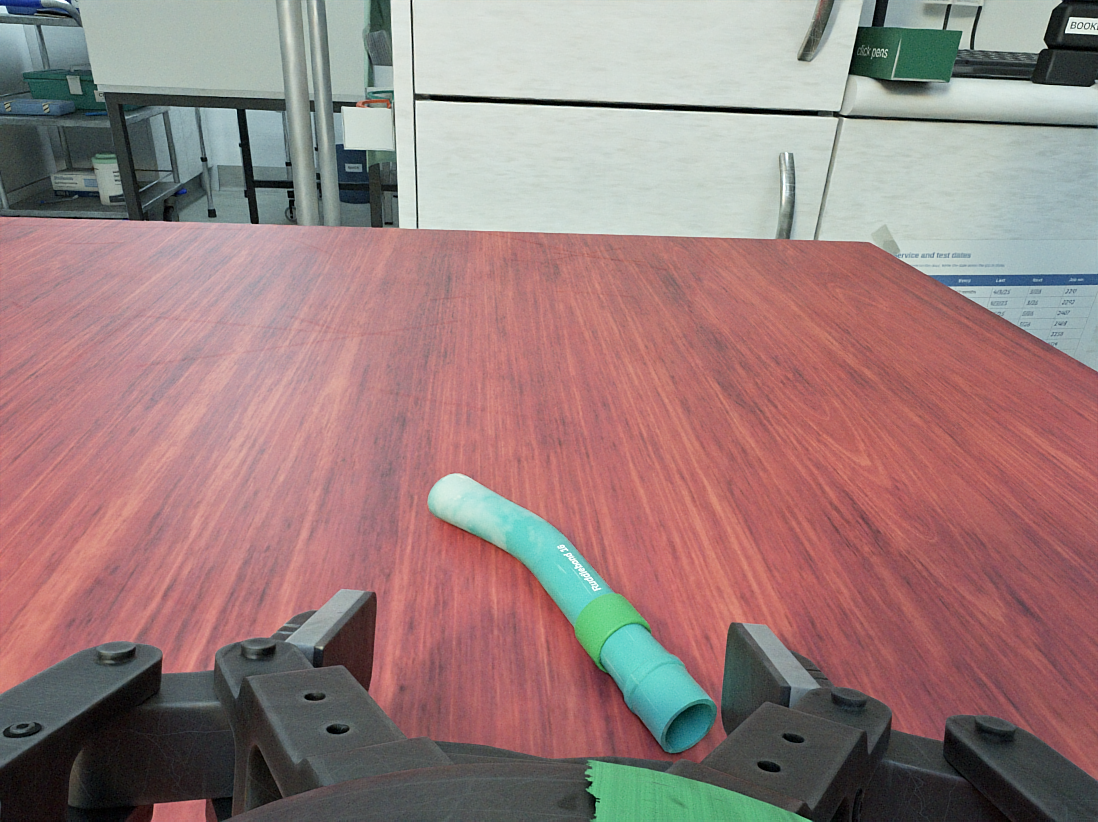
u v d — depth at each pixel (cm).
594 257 56.6
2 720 8.9
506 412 33.5
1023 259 88.2
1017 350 43.4
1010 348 43.6
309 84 213.9
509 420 32.9
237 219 374.0
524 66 73.4
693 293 50.0
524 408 34.0
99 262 49.9
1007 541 26.6
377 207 232.5
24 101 278.8
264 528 25.2
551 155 77.5
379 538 25.0
